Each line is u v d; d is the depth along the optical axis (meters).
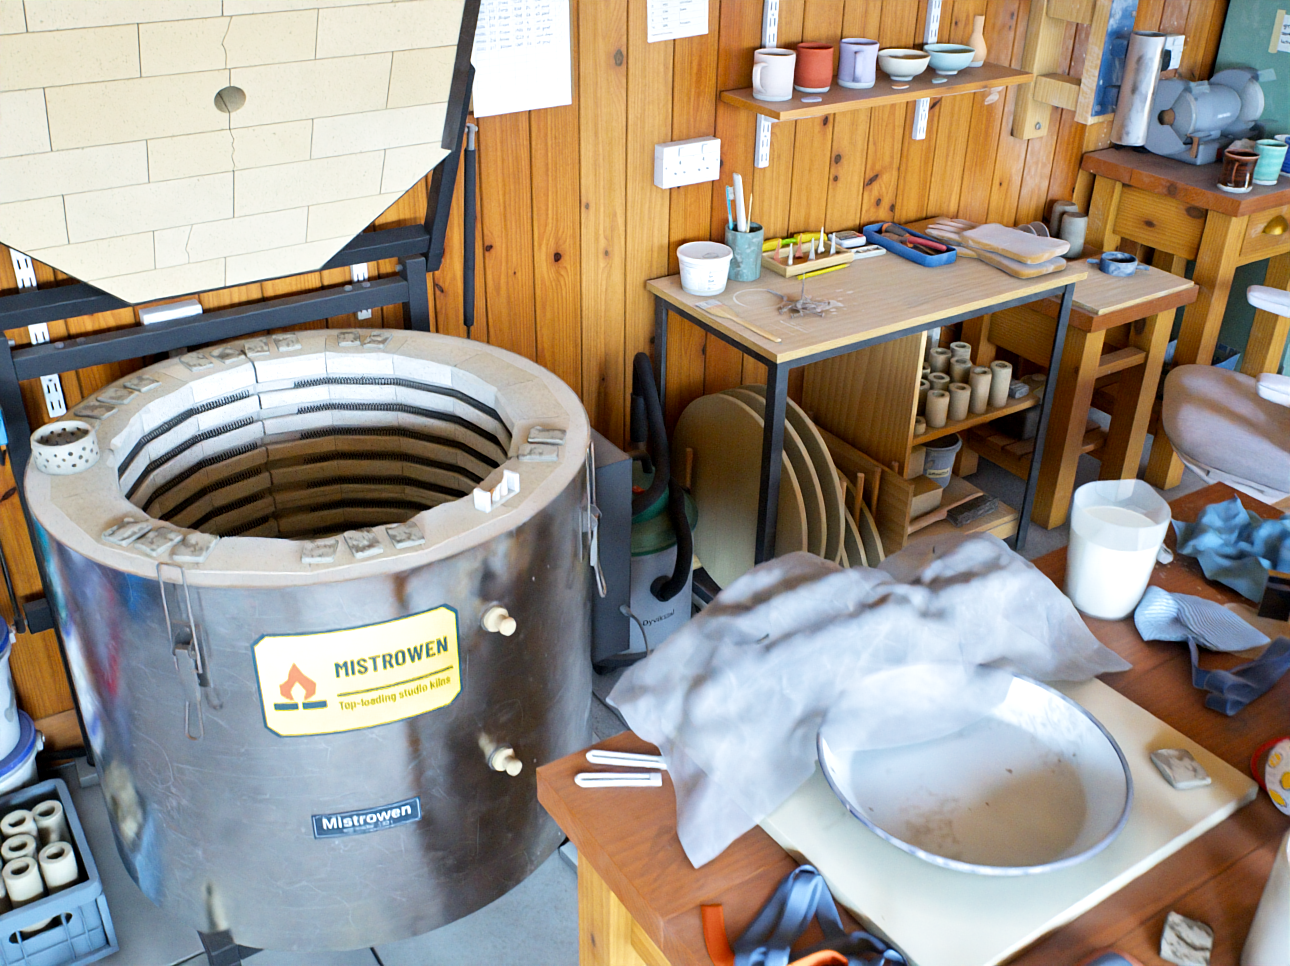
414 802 1.797
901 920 1.134
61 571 1.690
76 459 1.796
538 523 1.749
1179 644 1.528
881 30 2.890
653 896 1.176
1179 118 3.266
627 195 2.697
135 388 2.039
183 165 1.913
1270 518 1.787
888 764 1.307
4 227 1.840
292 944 1.885
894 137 3.053
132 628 1.643
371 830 1.792
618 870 1.208
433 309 2.553
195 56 1.778
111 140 1.816
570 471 1.840
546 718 1.925
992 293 2.772
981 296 2.755
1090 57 3.012
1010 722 1.359
